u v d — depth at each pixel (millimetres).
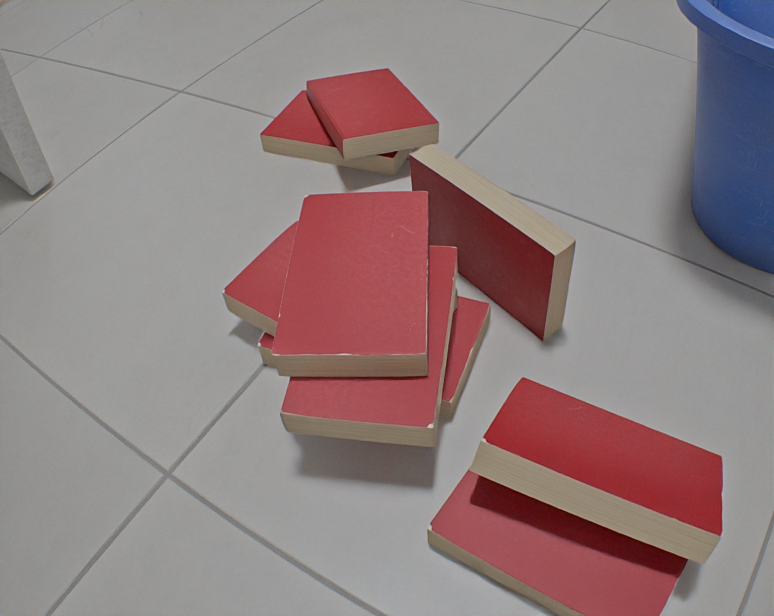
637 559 430
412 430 463
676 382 556
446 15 1049
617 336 594
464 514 466
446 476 516
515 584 441
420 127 719
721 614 416
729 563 442
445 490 508
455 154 785
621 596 414
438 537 462
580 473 424
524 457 429
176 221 741
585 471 428
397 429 465
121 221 751
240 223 729
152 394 584
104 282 685
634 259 655
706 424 525
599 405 548
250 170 793
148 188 789
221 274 679
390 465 526
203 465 534
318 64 959
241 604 454
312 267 530
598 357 580
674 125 810
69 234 745
